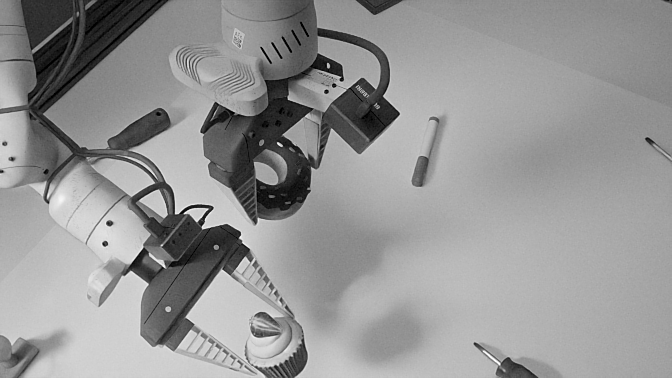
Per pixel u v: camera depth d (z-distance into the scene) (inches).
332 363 32.97
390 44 46.46
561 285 35.81
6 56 25.85
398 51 46.07
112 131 41.29
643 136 42.16
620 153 41.29
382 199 38.79
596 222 38.24
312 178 39.54
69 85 42.98
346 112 19.31
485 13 48.72
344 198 38.76
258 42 18.95
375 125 19.47
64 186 26.36
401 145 41.19
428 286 35.58
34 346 32.36
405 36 46.99
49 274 35.39
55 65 44.18
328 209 38.29
